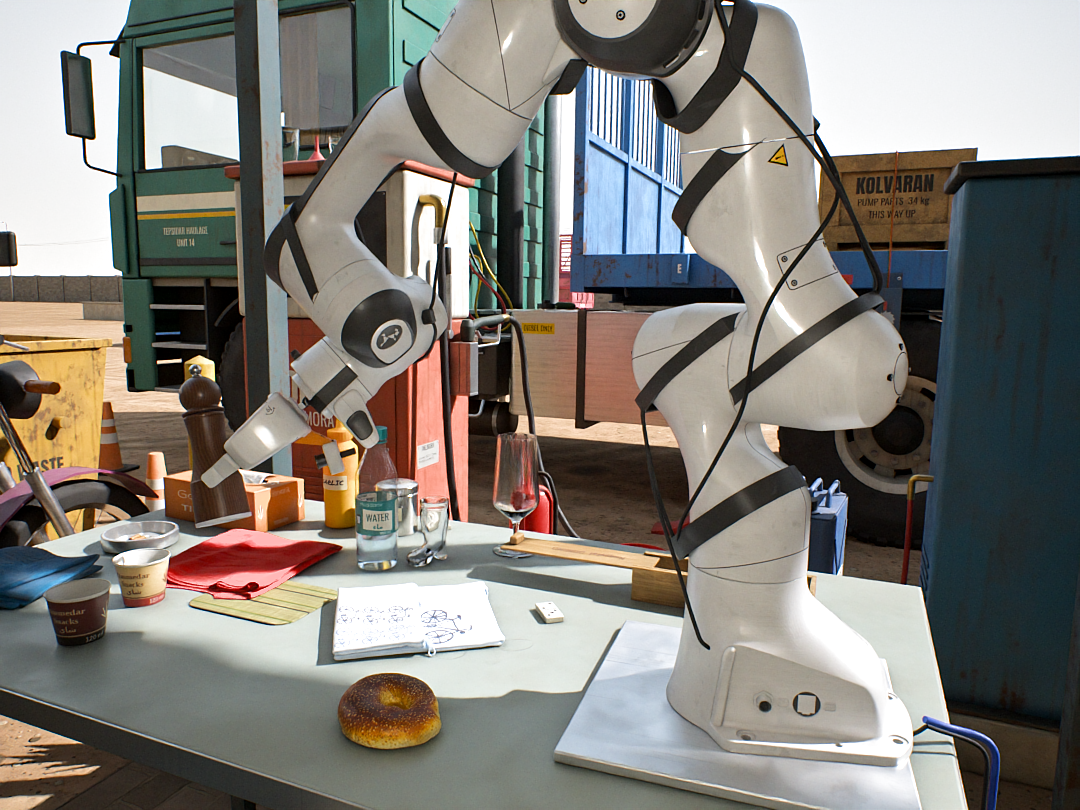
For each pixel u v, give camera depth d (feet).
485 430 15.632
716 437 2.265
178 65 18.850
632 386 13.284
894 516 11.742
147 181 17.041
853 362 1.959
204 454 2.715
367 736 2.198
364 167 2.488
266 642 2.889
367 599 3.184
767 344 2.071
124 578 3.161
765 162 1.961
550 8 2.048
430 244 8.324
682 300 14.995
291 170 8.247
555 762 2.162
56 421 10.292
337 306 2.481
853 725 2.179
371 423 2.804
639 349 2.412
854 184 11.815
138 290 17.567
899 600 3.390
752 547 2.202
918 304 13.375
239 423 16.898
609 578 3.610
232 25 15.602
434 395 8.617
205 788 5.842
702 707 2.279
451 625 2.999
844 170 11.794
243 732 2.289
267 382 6.789
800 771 2.077
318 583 3.494
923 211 11.490
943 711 2.466
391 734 2.195
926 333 11.281
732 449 2.282
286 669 2.681
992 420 5.915
